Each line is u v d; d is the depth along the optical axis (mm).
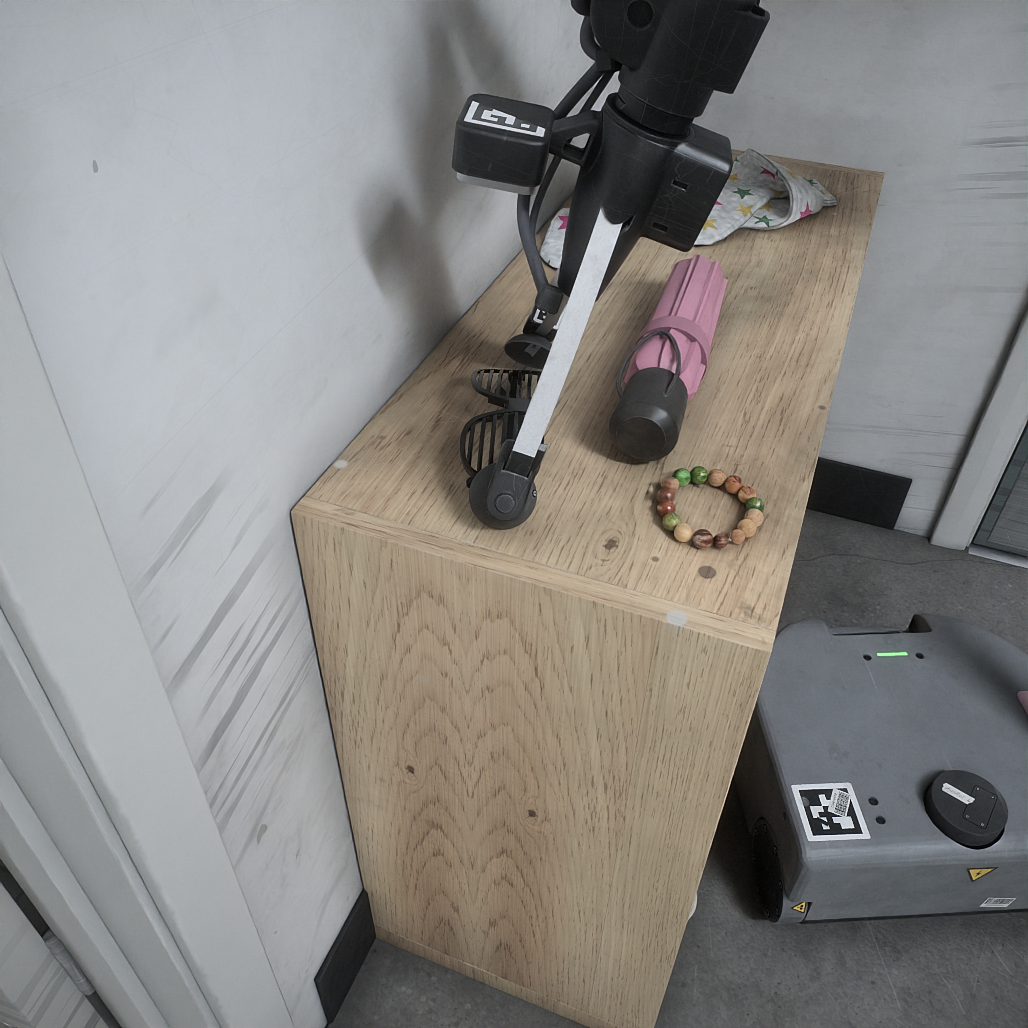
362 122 523
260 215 456
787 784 898
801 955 930
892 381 1275
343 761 727
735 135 1151
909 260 1166
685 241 477
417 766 688
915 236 1145
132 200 373
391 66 536
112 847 475
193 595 486
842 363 1286
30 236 331
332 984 844
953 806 864
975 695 982
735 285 782
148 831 479
